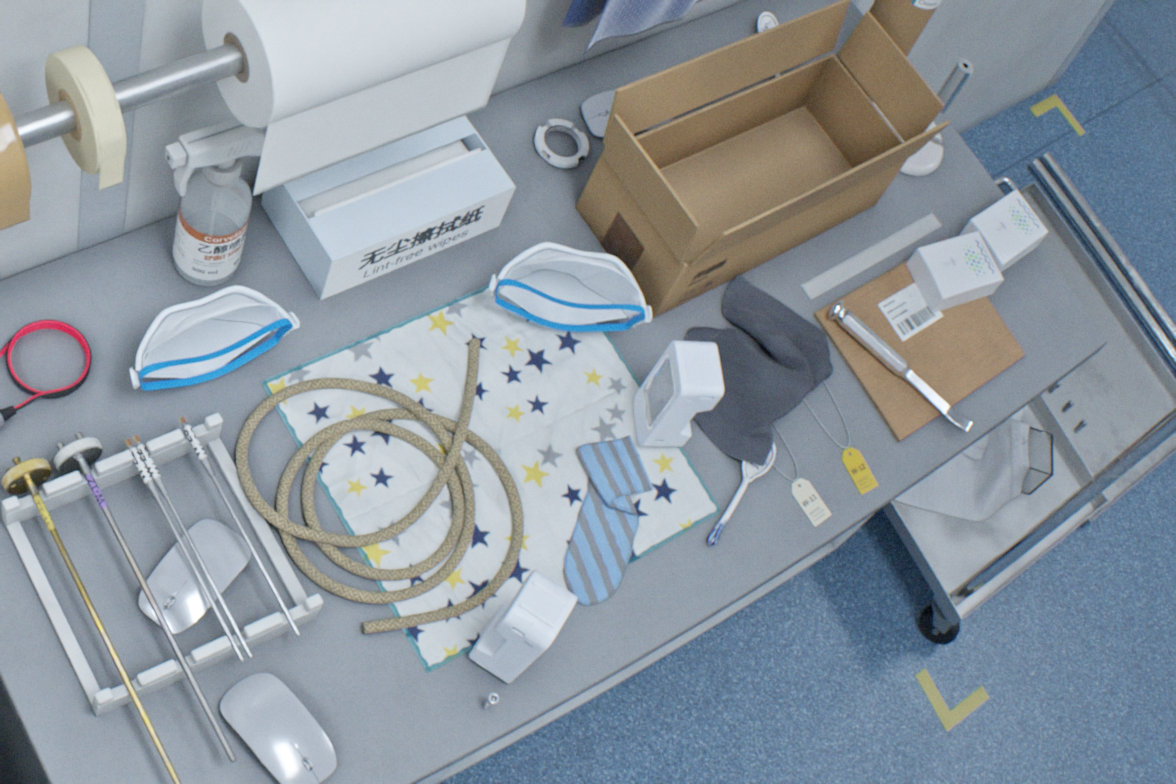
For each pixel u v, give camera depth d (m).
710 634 2.103
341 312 1.477
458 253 1.513
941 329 1.457
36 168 1.372
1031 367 1.434
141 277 1.499
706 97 1.479
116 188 1.452
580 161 1.576
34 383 1.437
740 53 1.451
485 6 1.175
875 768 1.971
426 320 1.471
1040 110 2.654
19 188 1.105
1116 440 2.246
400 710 1.265
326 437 1.386
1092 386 2.307
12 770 1.619
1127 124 2.643
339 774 1.236
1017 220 1.499
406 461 1.391
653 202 1.390
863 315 1.467
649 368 1.441
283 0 1.137
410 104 1.245
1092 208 2.524
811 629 2.098
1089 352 1.442
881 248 1.517
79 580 1.295
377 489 1.376
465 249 1.516
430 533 1.352
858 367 1.433
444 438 1.387
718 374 1.298
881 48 1.470
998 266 1.478
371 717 1.262
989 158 2.584
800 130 1.593
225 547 1.331
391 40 1.156
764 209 1.534
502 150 1.582
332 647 1.297
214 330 1.458
